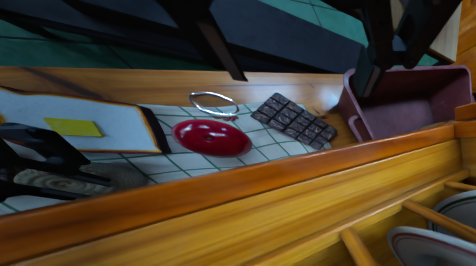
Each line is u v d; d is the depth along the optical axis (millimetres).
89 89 234
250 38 663
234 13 619
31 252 51
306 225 102
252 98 334
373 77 116
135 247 64
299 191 92
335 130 442
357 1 68
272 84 344
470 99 493
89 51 592
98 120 235
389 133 554
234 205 77
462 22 1231
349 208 116
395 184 134
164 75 266
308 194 96
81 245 57
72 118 224
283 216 92
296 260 95
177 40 617
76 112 224
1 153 146
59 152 174
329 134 437
